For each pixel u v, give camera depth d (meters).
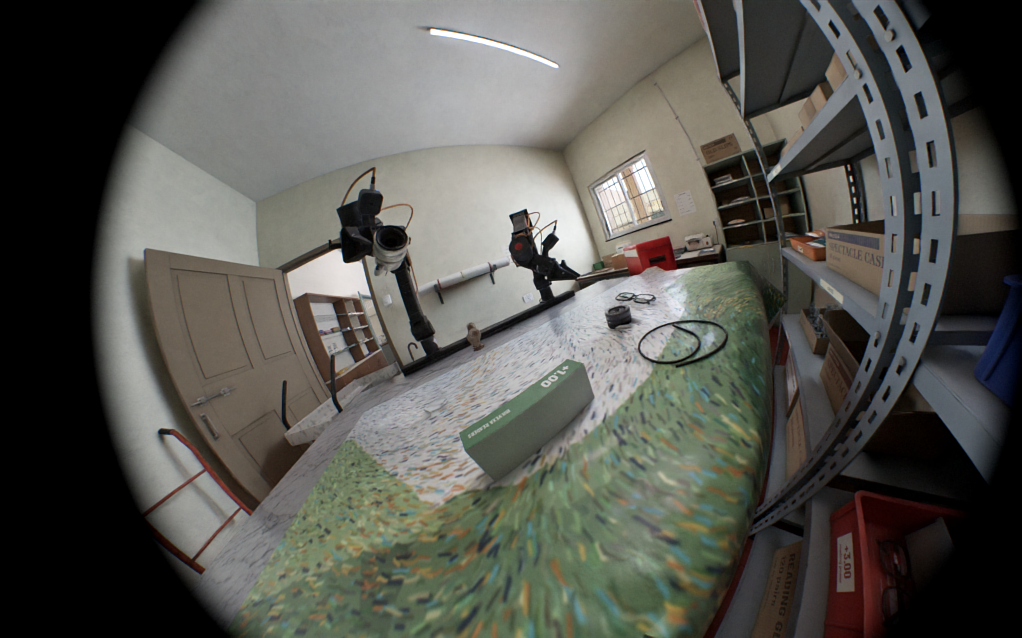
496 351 0.493
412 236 1.392
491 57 0.640
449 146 1.518
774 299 0.359
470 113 1.183
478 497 0.099
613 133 1.751
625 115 1.496
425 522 0.066
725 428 0.088
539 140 2.079
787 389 0.412
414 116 0.877
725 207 1.056
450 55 0.494
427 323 0.559
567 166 2.579
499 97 1.112
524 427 0.143
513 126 1.630
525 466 0.132
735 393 0.110
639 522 0.057
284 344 0.460
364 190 0.179
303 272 0.943
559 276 0.521
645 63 0.830
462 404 0.266
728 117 0.745
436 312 1.543
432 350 0.559
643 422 0.144
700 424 0.107
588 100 1.422
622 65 0.888
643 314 0.402
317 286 1.207
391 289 1.280
